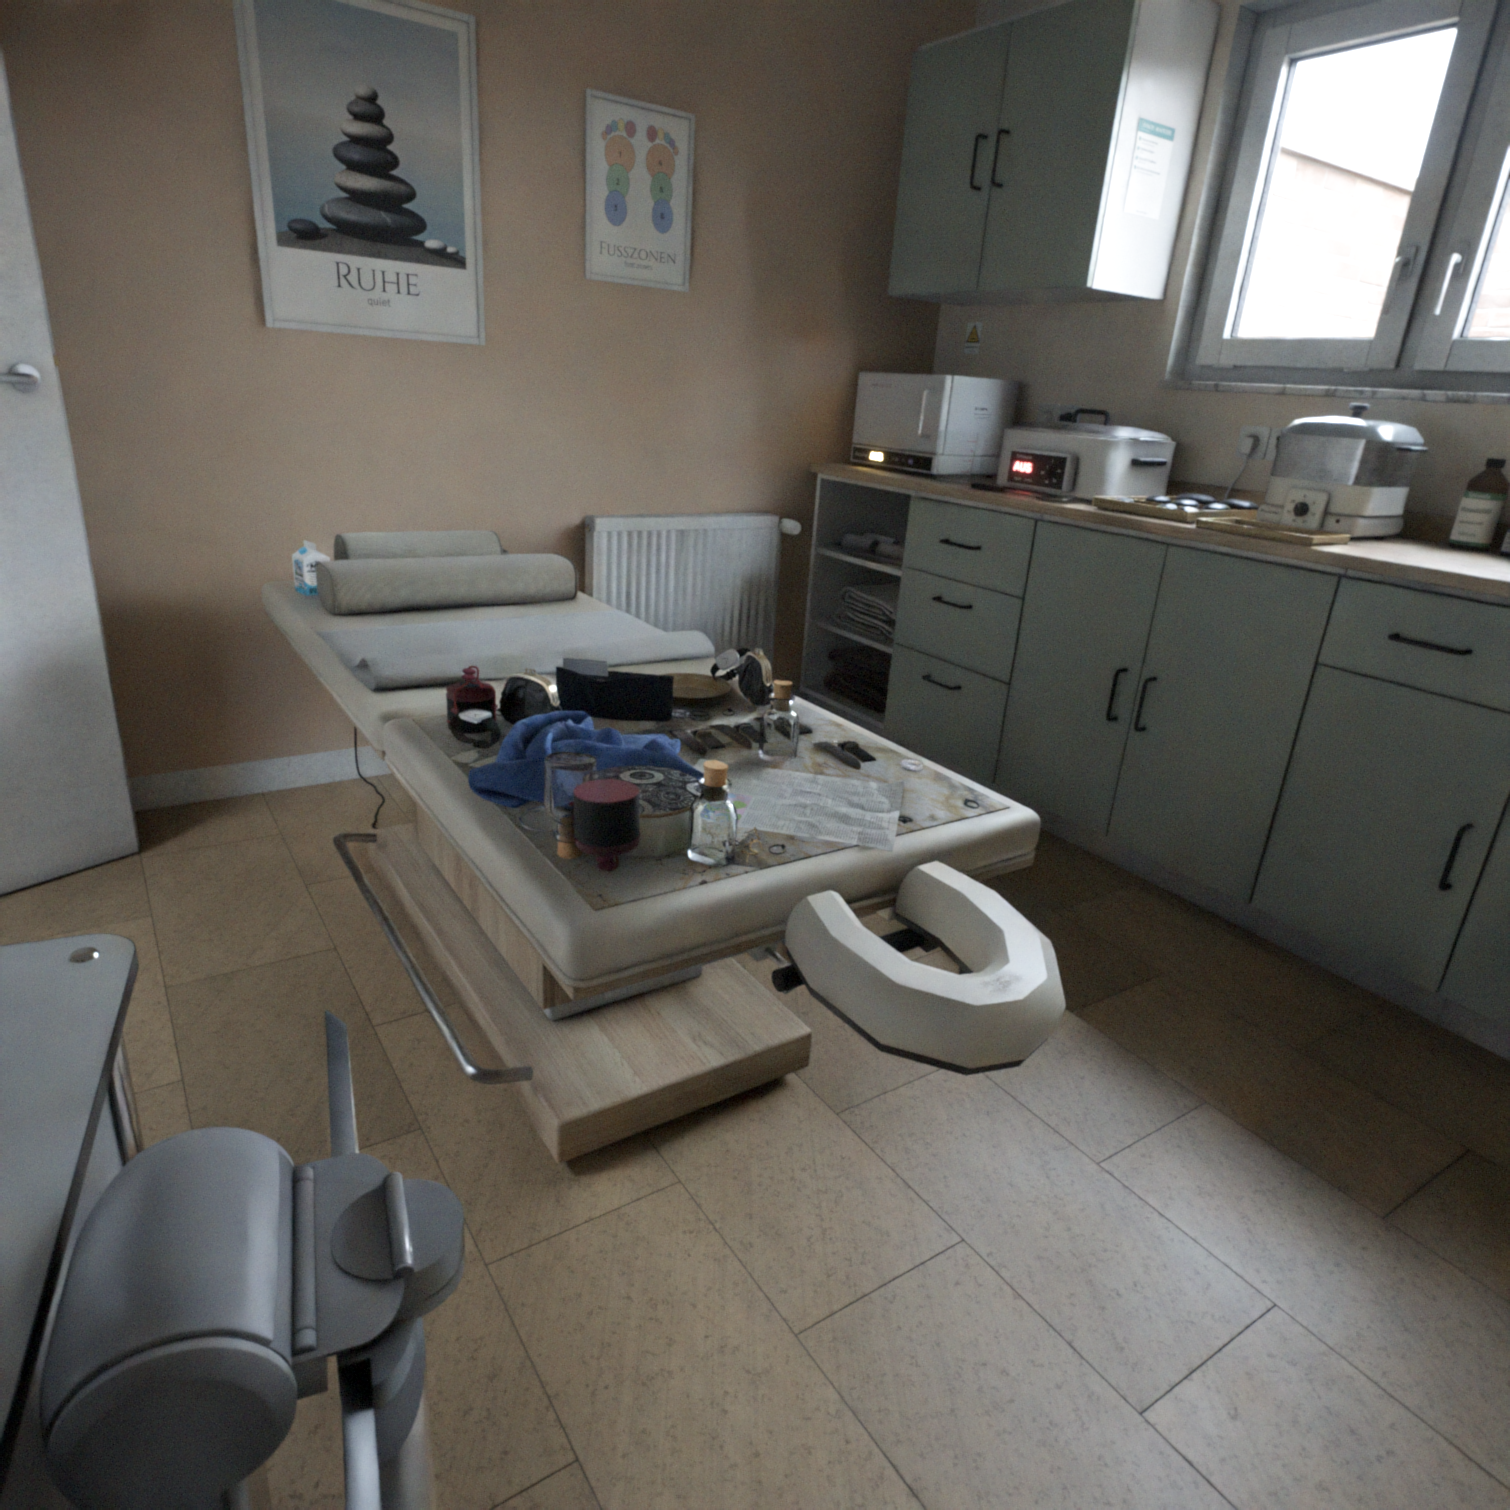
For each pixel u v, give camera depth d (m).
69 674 2.118
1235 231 2.627
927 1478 1.114
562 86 2.553
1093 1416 1.196
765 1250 1.391
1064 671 2.617
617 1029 1.667
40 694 2.083
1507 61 2.108
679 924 1.041
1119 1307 1.343
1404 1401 1.243
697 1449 1.127
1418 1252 1.469
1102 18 2.440
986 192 2.807
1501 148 2.137
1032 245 2.704
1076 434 2.637
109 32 2.049
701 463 3.133
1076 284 2.607
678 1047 1.633
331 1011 1.830
